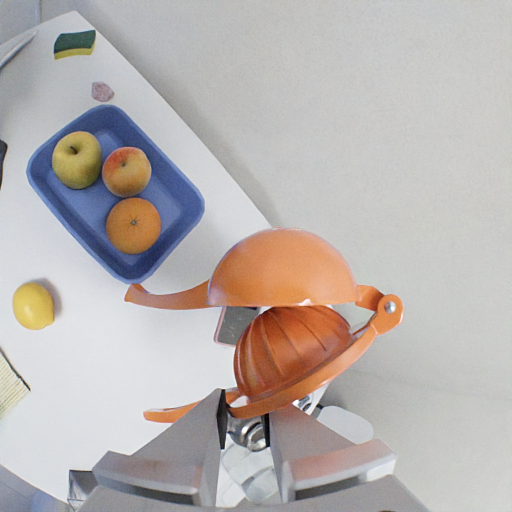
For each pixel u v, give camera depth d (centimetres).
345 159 26.5
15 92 15.0
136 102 29.1
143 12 19.0
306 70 19.7
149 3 17.2
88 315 24.8
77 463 18.1
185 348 32.4
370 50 13.8
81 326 24.0
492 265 19.8
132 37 24.7
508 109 7.9
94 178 23.9
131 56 29.1
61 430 18.5
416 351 47.4
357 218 32.6
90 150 20.3
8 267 17.9
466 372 37.6
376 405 67.5
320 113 23.5
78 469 17.7
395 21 9.6
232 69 24.3
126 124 25.0
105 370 25.1
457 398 45.5
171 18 19.4
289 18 14.8
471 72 8.6
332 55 16.5
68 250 23.8
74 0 15.4
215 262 36.4
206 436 6.0
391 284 37.8
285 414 7.6
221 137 36.7
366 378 80.4
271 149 32.8
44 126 20.2
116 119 24.8
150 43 25.0
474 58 7.2
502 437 21.8
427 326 38.2
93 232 25.7
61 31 16.8
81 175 21.0
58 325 22.0
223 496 31.5
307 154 29.7
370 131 21.3
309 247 9.5
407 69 13.1
